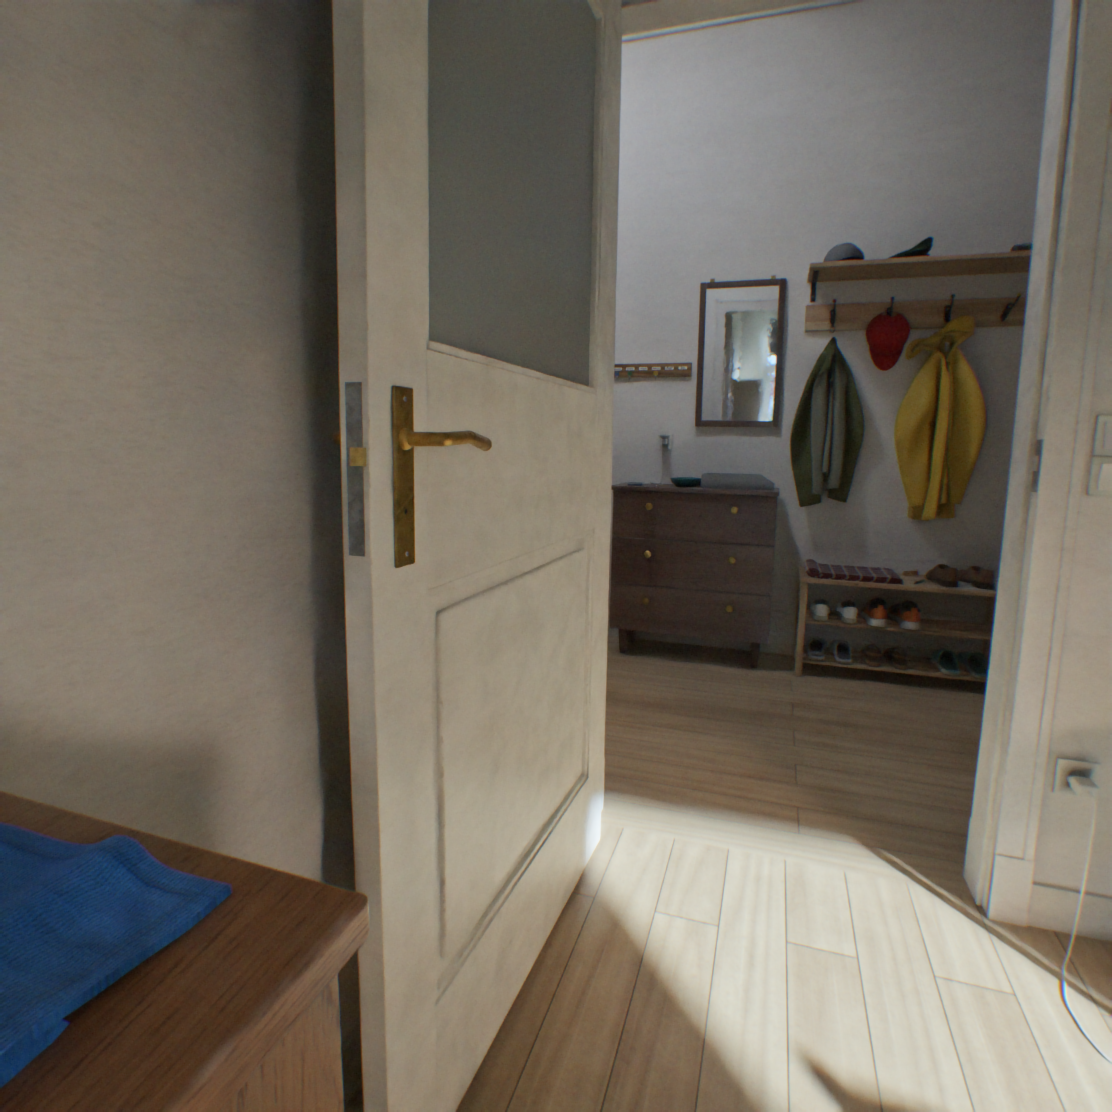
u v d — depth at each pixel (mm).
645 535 3245
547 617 1290
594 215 1425
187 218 685
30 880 282
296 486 874
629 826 1846
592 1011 1229
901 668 2972
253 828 832
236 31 728
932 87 2913
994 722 1493
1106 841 1406
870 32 2961
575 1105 1050
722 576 3149
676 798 1999
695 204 3302
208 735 755
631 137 3360
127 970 235
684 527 3178
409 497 788
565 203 1272
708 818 1891
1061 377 1315
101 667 626
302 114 836
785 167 3148
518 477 1101
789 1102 1059
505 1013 1195
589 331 1459
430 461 838
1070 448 1325
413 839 854
